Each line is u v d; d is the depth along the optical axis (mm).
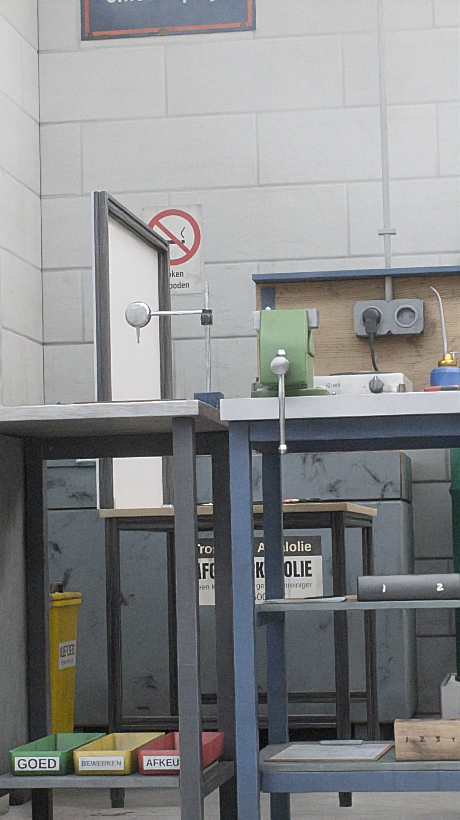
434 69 6664
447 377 4319
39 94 6852
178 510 3940
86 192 6804
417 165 6650
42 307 6804
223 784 4392
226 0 6775
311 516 4799
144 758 3967
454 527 6173
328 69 6714
